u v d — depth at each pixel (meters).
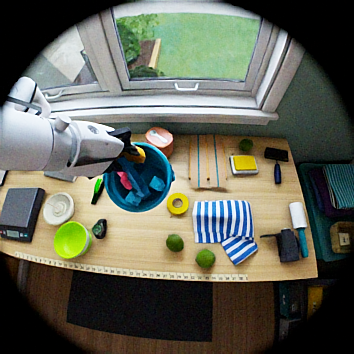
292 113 0.688
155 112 0.700
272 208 0.681
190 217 0.679
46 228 0.677
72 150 0.235
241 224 0.616
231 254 0.605
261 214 0.673
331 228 0.759
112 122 0.793
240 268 0.591
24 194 0.695
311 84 0.545
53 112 0.745
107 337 1.164
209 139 0.815
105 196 0.732
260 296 1.260
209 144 0.802
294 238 0.570
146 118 0.763
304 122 0.725
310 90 0.569
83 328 1.189
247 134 0.840
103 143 0.269
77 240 0.635
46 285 1.333
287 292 1.034
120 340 1.156
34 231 0.672
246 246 0.613
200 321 1.204
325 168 0.789
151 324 1.205
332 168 0.774
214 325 1.190
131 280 1.351
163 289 1.316
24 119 0.165
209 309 1.239
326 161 0.991
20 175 0.801
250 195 0.709
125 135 0.313
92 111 0.723
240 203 0.638
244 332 1.151
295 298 1.041
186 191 0.728
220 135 0.823
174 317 1.224
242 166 0.732
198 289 1.306
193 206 0.698
